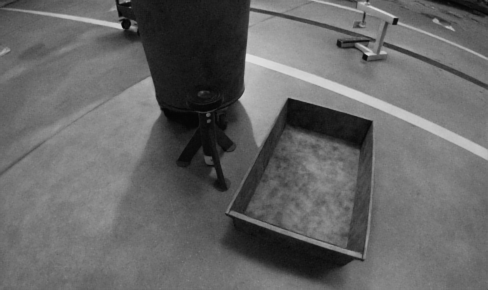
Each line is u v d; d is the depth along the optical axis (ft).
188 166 3.033
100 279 1.978
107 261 2.117
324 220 2.479
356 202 2.533
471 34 9.381
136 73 4.797
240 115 3.764
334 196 2.695
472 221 2.329
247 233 2.392
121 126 3.581
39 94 4.385
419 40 7.099
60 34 7.427
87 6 10.683
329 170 2.972
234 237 2.373
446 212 2.463
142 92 4.260
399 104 4.103
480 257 1.984
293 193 2.736
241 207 2.411
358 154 3.167
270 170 2.977
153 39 2.567
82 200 2.610
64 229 2.318
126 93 4.251
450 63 5.886
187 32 2.430
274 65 4.983
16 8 15.967
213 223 2.483
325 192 2.738
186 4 2.210
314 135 3.431
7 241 2.106
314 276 2.070
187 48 2.567
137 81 4.554
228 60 2.876
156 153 3.185
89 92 4.329
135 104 3.993
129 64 5.125
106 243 2.254
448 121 3.788
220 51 2.719
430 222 2.388
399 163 3.063
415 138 3.435
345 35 6.636
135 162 3.065
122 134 3.451
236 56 2.949
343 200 2.653
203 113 2.444
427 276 1.947
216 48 2.665
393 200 2.641
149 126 3.578
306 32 6.601
